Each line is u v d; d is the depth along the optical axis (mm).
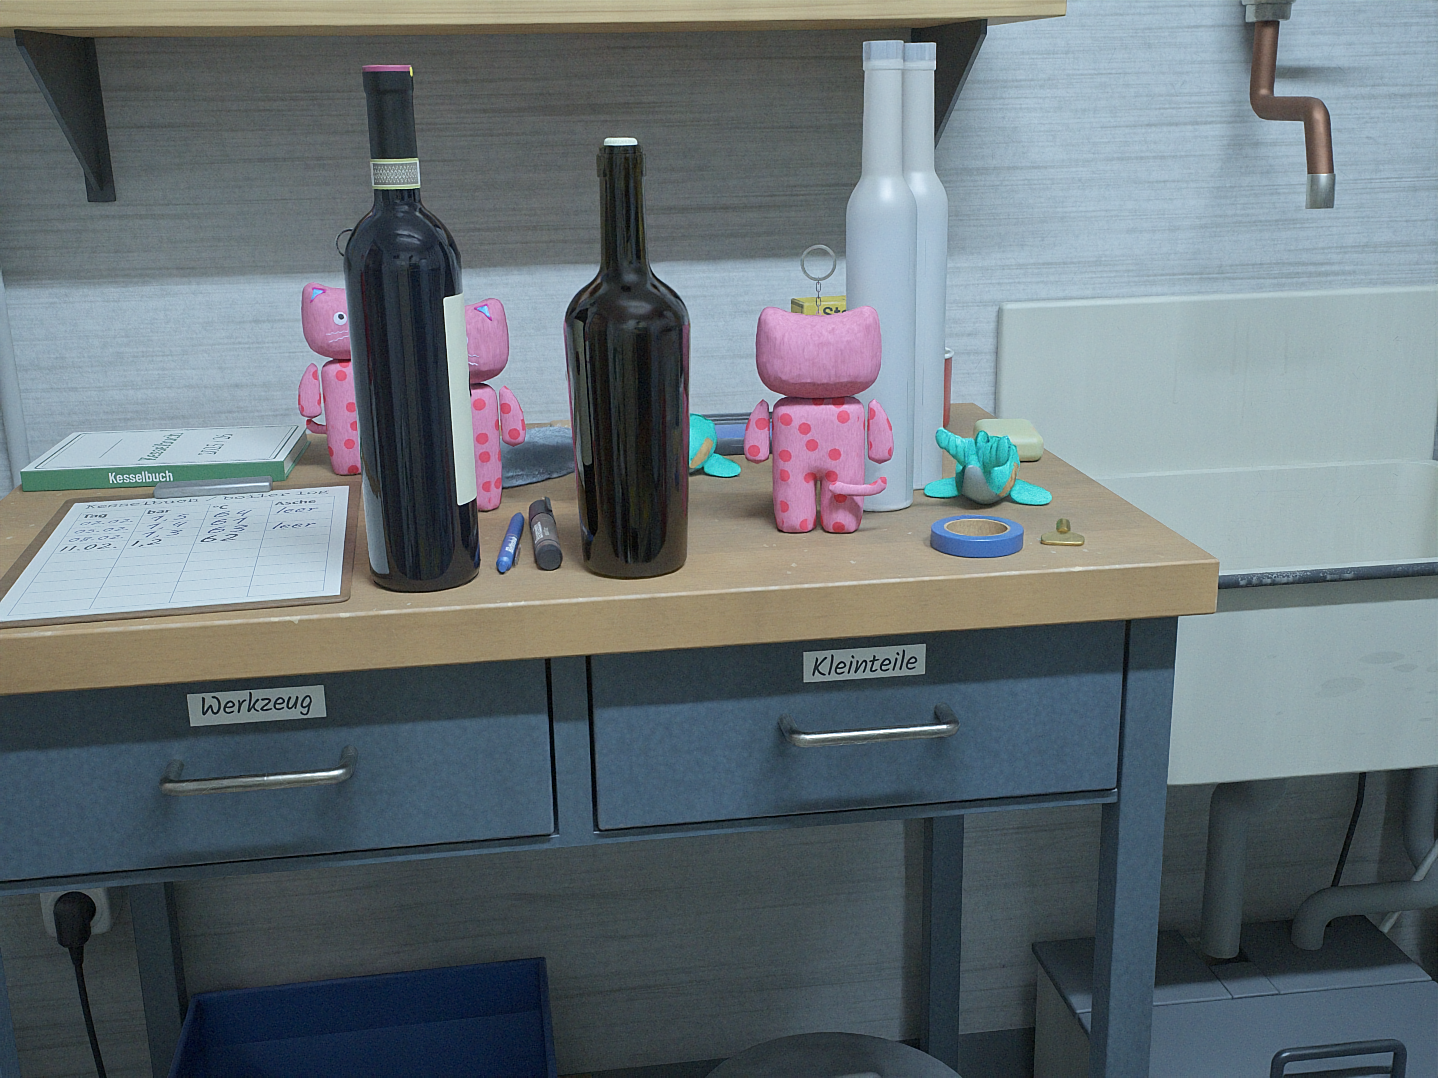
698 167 1473
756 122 1470
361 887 1630
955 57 1361
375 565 1010
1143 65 1507
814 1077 1452
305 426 1428
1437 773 1714
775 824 1086
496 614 983
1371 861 1799
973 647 1064
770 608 1008
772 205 1493
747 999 1733
